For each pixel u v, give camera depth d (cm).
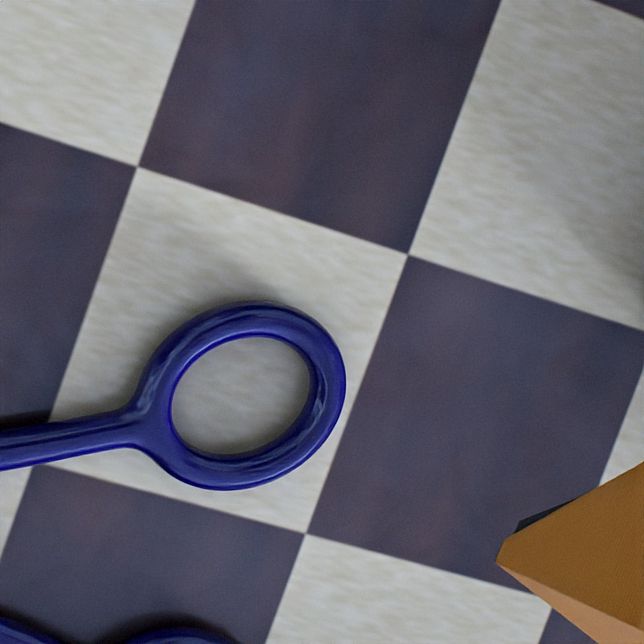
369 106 25.9
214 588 26.7
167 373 25.3
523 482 27.6
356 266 26.3
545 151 26.7
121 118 25.0
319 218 26.0
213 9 25.0
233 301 25.9
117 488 26.0
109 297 25.4
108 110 24.9
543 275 27.1
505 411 27.3
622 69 26.8
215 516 26.4
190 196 25.5
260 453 26.0
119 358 25.6
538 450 27.6
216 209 25.6
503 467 27.5
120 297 25.5
